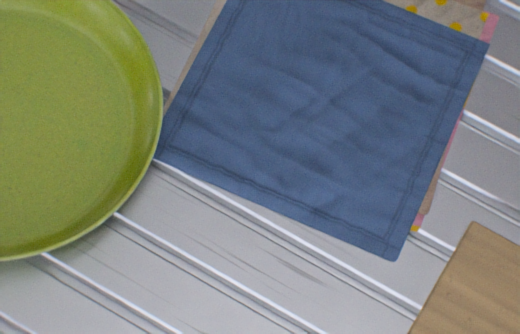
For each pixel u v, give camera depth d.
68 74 0.877
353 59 0.896
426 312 0.812
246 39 0.897
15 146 0.854
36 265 0.841
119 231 0.853
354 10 0.912
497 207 0.873
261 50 0.895
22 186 0.843
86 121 0.864
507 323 0.812
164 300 0.824
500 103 0.895
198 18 0.907
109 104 0.870
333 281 0.836
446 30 0.910
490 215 0.861
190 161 0.860
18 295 0.819
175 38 0.913
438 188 0.866
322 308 0.828
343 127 0.875
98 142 0.859
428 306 0.814
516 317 0.814
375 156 0.868
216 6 0.908
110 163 0.853
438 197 0.864
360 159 0.866
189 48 0.897
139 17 0.918
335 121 0.877
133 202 0.849
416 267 0.843
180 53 0.895
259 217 0.851
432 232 0.853
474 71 0.899
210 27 0.901
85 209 0.839
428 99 0.888
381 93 0.887
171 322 0.818
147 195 0.852
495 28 0.918
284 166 0.861
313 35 0.902
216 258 0.837
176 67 0.890
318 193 0.856
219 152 0.862
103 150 0.856
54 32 0.889
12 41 0.885
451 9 0.918
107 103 0.870
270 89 0.883
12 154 0.852
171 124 0.868
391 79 0.892
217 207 0.864
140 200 0.850
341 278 0.850
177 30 0.908
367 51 0.900
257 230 0.860
